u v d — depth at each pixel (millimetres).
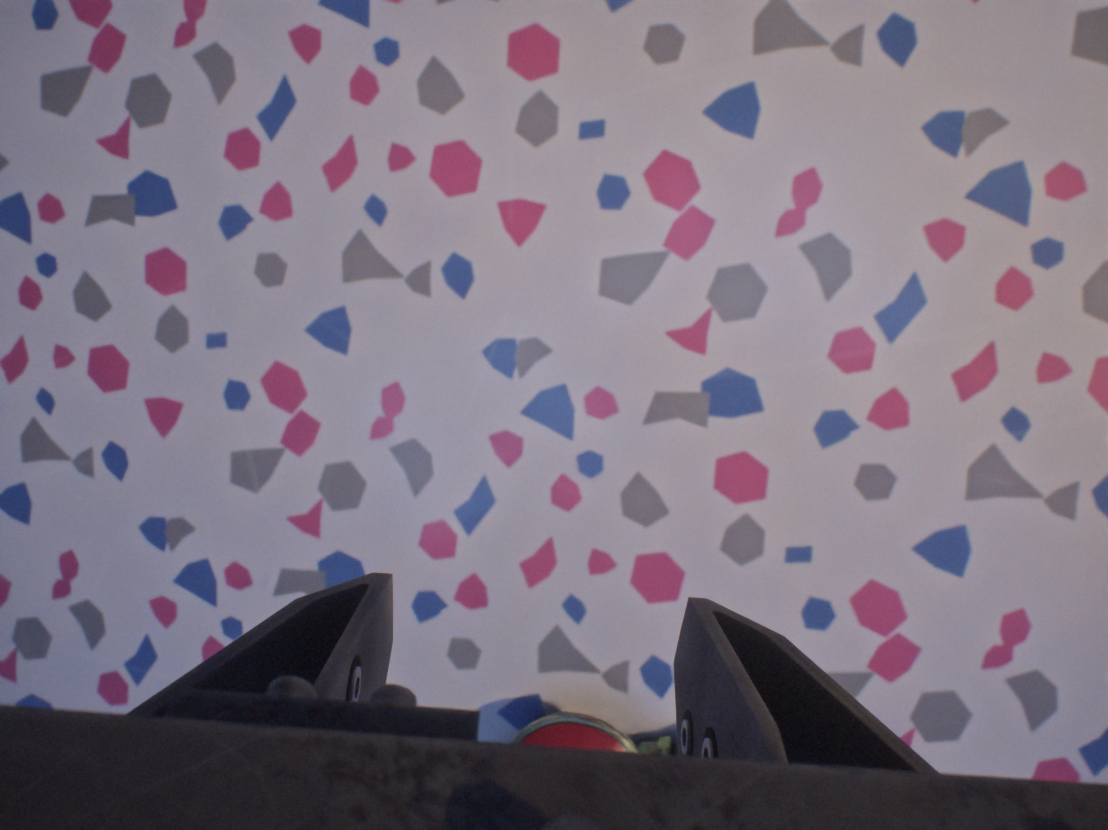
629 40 381
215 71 421
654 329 396
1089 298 359
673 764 56
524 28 389
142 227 440
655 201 388
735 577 404
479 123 399
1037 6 348
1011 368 369
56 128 442
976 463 376
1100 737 382
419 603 438
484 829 51
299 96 414
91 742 54
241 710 61
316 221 421
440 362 418
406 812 52
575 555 418
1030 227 360
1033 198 358
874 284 375
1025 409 370
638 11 379
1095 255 356
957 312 370
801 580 398
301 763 54
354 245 419
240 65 418
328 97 411
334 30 406
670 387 398
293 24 410
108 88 433
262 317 433
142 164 435
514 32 390
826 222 375
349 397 430
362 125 410
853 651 398
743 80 374
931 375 375
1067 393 366
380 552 438
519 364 411
